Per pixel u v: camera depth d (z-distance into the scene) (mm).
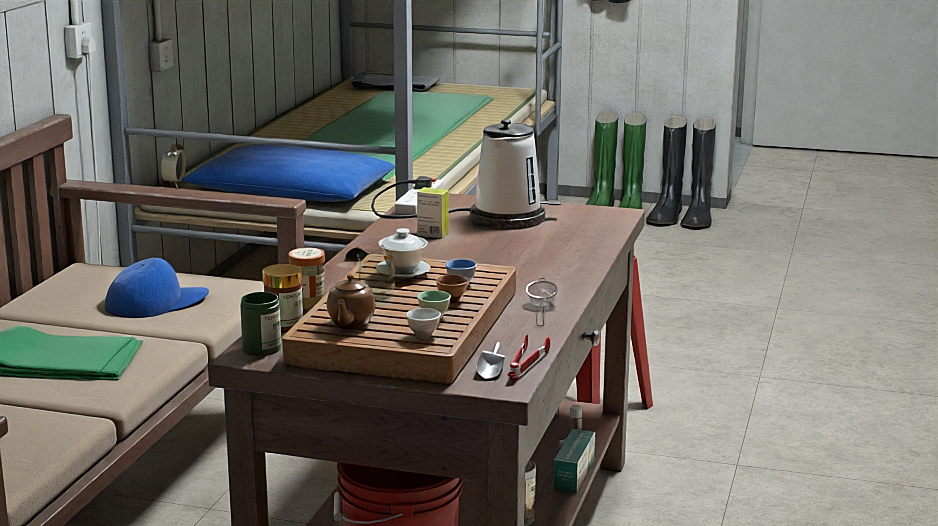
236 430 2761
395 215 3564
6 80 3831
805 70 6810
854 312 4906
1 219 3804
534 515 3224
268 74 5459
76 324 3653
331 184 4334
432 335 2701
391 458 2694
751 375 4404
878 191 6273
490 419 2585
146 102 4576
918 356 4547
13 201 3854
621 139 6047
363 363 2654
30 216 4003
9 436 3040
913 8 6609
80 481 3006
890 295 5062
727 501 3659
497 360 2716
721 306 4954
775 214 5950
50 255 4050
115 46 4282
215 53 5012
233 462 2785
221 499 3657
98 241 4302
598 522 3557
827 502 3654
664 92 5938
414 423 2658
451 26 6094
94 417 3137
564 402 3826
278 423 2737
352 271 3029
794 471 3813
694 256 5447
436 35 6124
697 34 5830
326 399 2663
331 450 2724
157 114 4653
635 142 5877
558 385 2924
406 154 4139
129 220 4454
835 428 4058
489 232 3465
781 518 3577
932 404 4210
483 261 3267
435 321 2665
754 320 4833
